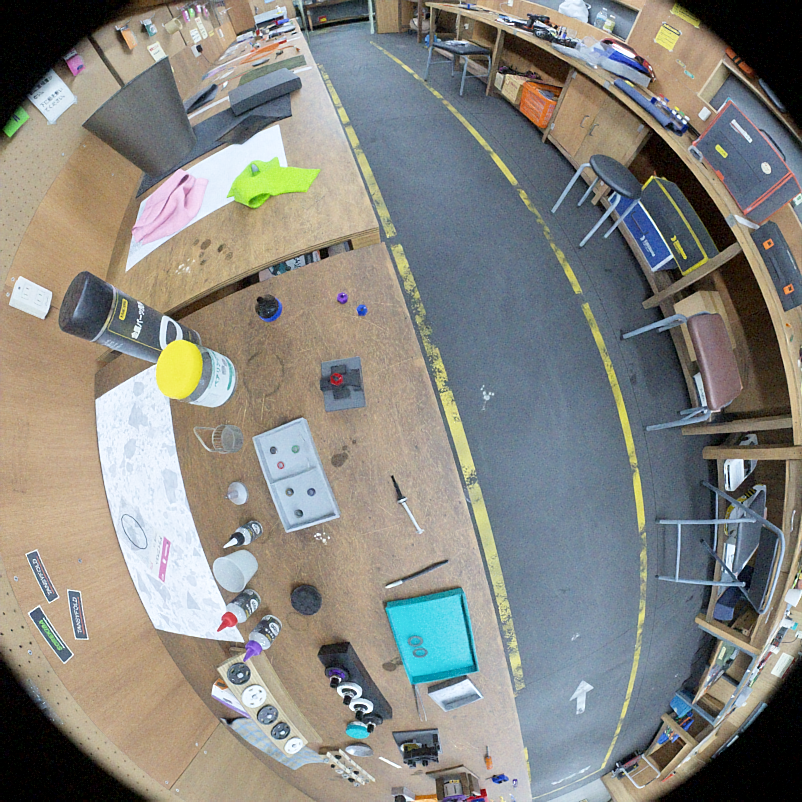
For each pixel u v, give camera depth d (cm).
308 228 36.2
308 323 34.0
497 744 23.0
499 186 124.5
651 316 113.1
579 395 108.0
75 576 17.1
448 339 112.1
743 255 62.5
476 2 91.7
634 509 99.8
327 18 202.7
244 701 20.7
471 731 24.2
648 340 111.2
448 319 113.3
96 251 33.1
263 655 26.9
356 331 33.7
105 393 33.4
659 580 92.4
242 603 25.4
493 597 96.7
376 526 30.4
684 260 82.2
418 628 28.2
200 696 24.6
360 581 29.4
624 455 103.7
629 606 91.4
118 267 37.4
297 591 27.5
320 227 36.1
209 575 29.2
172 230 37.1
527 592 96.4
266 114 42.5
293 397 32.7
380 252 35.2
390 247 118.7
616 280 116.0
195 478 31.4
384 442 31.8
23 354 16.4
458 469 104.9
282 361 33.3
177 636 27.2
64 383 26.1
